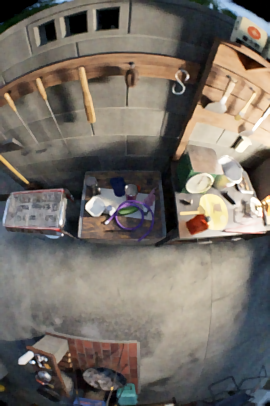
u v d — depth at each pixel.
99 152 0.924
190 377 0.918
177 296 1.367
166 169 1.070
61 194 0.982
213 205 0.848
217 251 1.544
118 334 1.193
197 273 1.456
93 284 1.374
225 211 0.841
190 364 1.022
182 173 0.803
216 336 1.168
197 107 0.501
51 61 0.278
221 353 1.050
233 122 0.537
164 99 0.542
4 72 0.208
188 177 0.739
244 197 0.891
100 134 0.766
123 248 1.518
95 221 0.981
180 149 0.823
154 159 1.016
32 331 1.069
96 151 0.911
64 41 0.202
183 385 0.853
